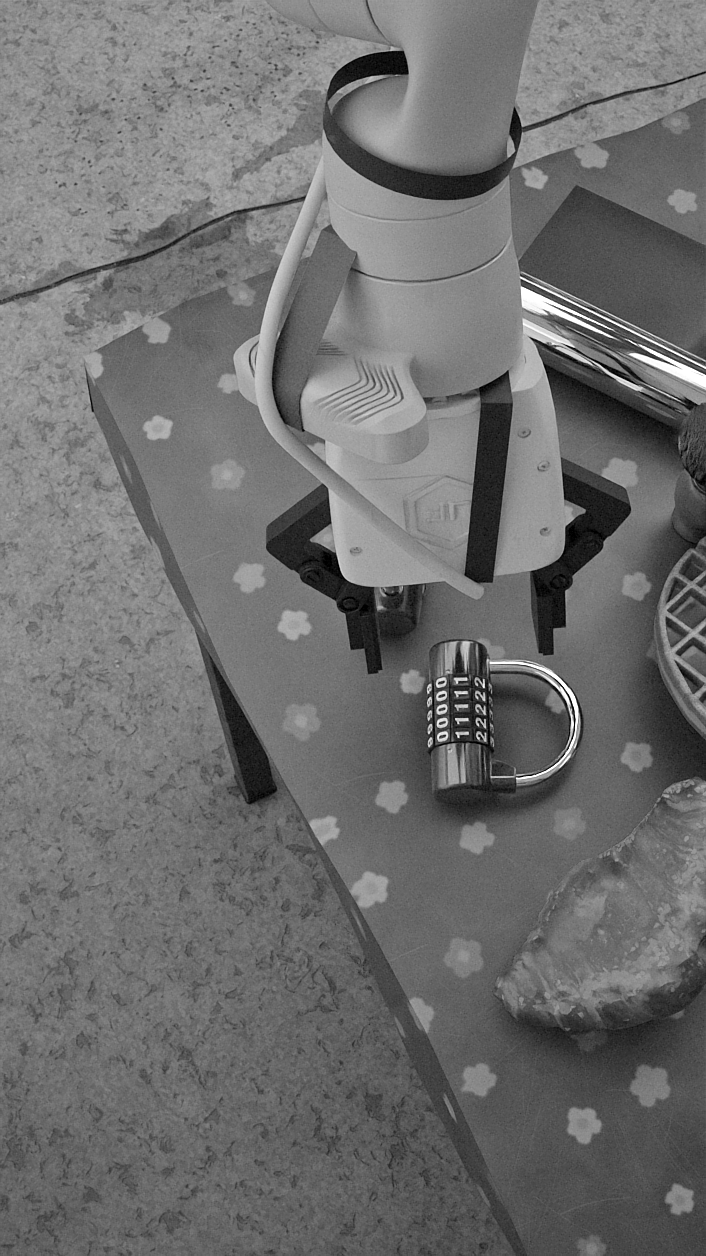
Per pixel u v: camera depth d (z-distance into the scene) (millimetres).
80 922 1574
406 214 581
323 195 622
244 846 1602
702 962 736
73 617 1698
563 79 1971
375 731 840
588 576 872
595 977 742
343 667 854
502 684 849
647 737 837
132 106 1960
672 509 887
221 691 1336
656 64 1981
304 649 858
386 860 814
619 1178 753
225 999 1544
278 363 621
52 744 1644
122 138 1941
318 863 1595
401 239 588
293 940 1566
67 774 1632
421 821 822
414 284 602
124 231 1886
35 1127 1498
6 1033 1532
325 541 882
